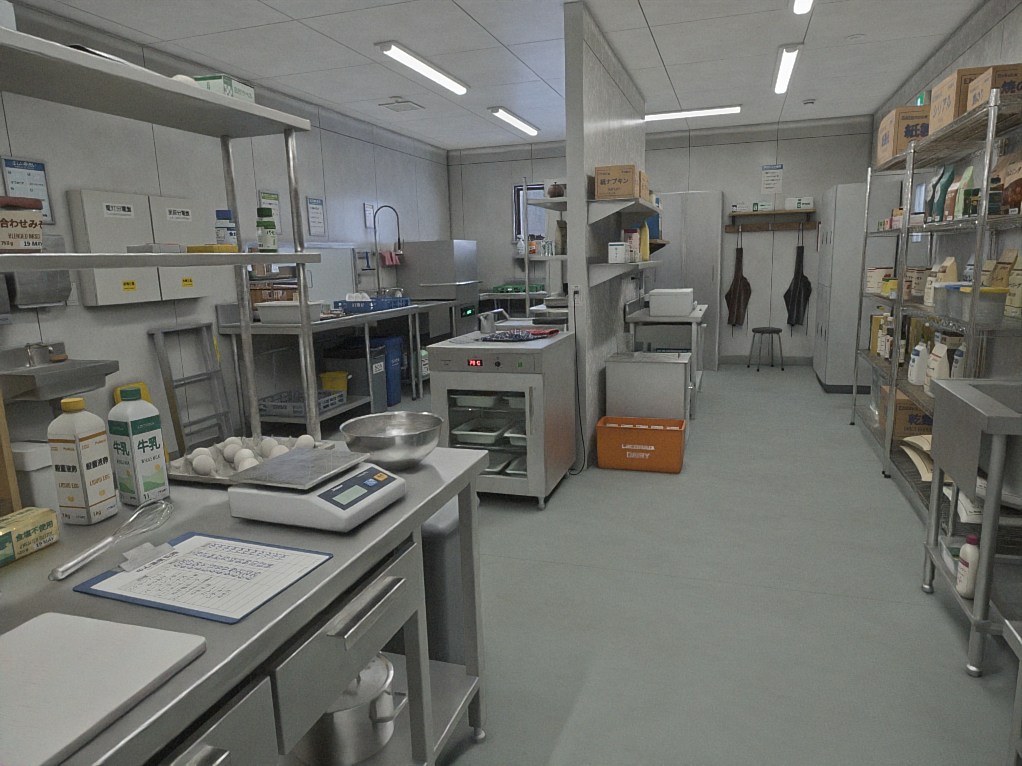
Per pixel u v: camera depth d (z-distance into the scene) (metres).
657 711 1.901
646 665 2.115
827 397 5.840
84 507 1.255
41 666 0.793
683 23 3.960
